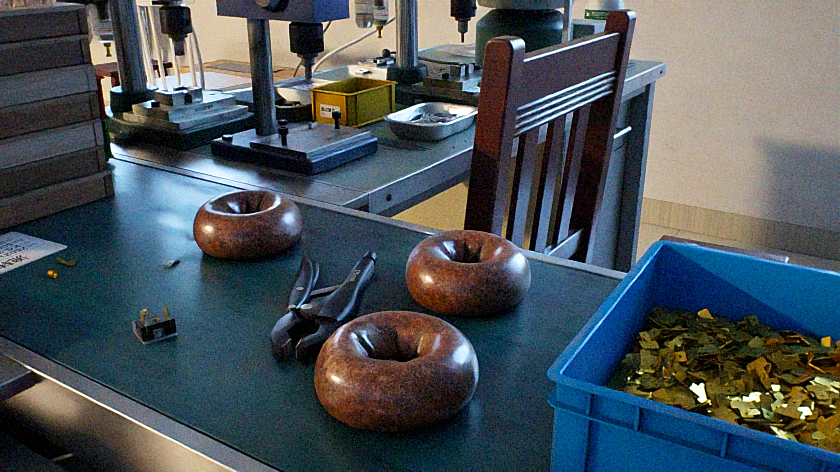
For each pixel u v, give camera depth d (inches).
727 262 21.34
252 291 26.45
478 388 20.84
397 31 55.04
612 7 69.05
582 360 16.90
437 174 40.98
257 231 28.36
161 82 126.92
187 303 25.61
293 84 59.83
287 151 39.15
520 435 18.91
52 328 24.02
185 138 42.93
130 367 21.88
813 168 100.90
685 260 21.93
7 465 21.87
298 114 49.08
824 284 20.22
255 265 28.49
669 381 18.91
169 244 30.40
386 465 17.86
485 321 24.39
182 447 18.55
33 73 31.62
